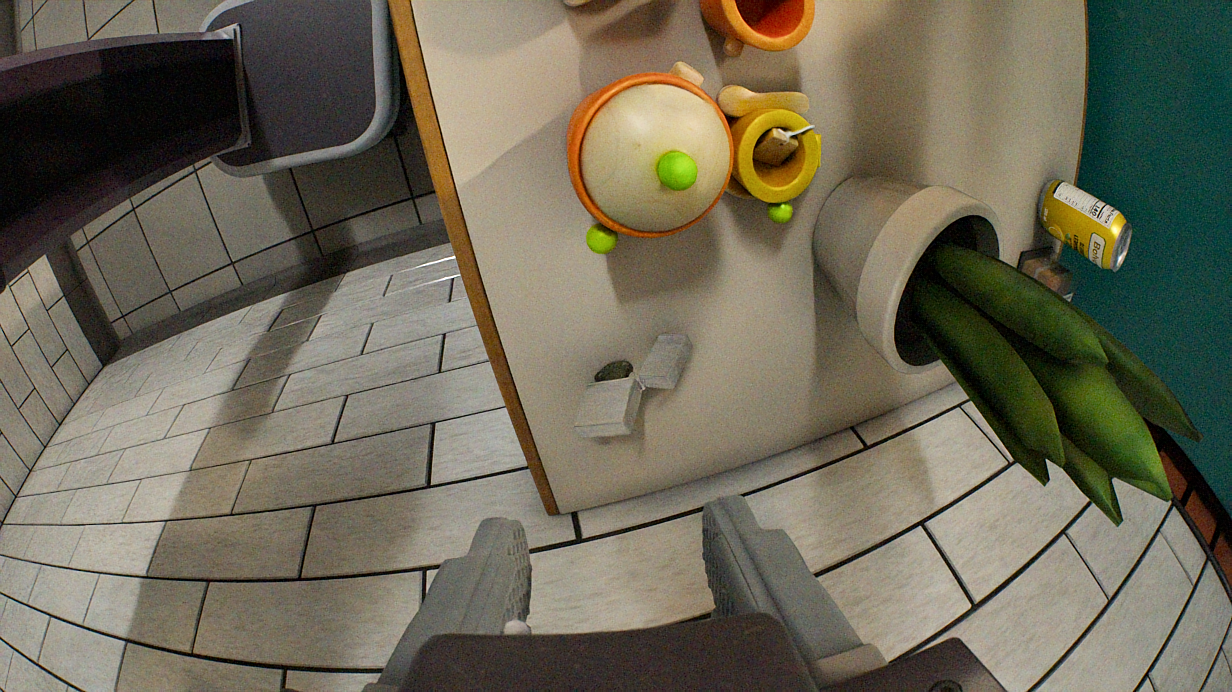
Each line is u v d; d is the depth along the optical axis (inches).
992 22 8.15
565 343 12.19
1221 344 5.11
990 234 8.08
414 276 36.61
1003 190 11.83
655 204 7.09
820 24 8.37
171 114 17.61
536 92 8.63
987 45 8.64
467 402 22.63
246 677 10.93
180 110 18.44
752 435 15.79
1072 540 9.43
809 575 3.01
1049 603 8.20
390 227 44.33
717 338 13.01
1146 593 5.61
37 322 26.56
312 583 14.69
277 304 38.57
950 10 8.04
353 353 28.38
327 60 26.35
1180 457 8.20
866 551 12.81
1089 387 4.65
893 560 12.12
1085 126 11.32
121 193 14.64
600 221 7.74
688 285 11.87
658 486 16.35
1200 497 5.94
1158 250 8.72
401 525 16.93
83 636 10.10
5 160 5.87
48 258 28.60
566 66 8.41
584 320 11.90
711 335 12.91
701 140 6.61
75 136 10.03
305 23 24.19
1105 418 4.14
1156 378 3.65
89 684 7.94
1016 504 11.77
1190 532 5.44
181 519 17.68
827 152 10.33
